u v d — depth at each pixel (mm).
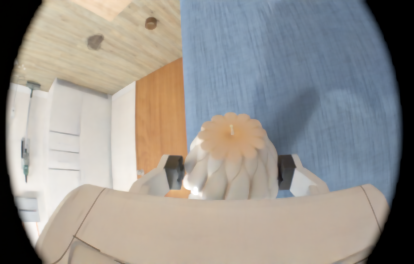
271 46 214
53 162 1430
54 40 1043
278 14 210
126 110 2160
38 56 1102
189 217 76
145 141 1916
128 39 1397
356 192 68
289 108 196
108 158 2155
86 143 1886
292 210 71
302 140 184
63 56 1294
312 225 62
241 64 235
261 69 219
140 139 1961
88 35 1185
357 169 145
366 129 143
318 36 180
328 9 171
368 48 140
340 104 164
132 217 76
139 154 1946
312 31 184
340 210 63
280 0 210
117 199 85
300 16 193
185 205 82
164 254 61
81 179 1734
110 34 1270
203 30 273
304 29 190
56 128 1522
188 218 75
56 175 1437
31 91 1449
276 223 67
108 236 66
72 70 1563
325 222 61
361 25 144
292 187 112
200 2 282
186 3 299
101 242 62
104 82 2001
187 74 278
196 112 261
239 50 239
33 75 1315
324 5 174
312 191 87
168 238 67
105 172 2072
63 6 782
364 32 142
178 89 1762
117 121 2243
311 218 65
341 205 65
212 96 252
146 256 59
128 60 1699
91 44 1303
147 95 1983
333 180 159
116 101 2315
